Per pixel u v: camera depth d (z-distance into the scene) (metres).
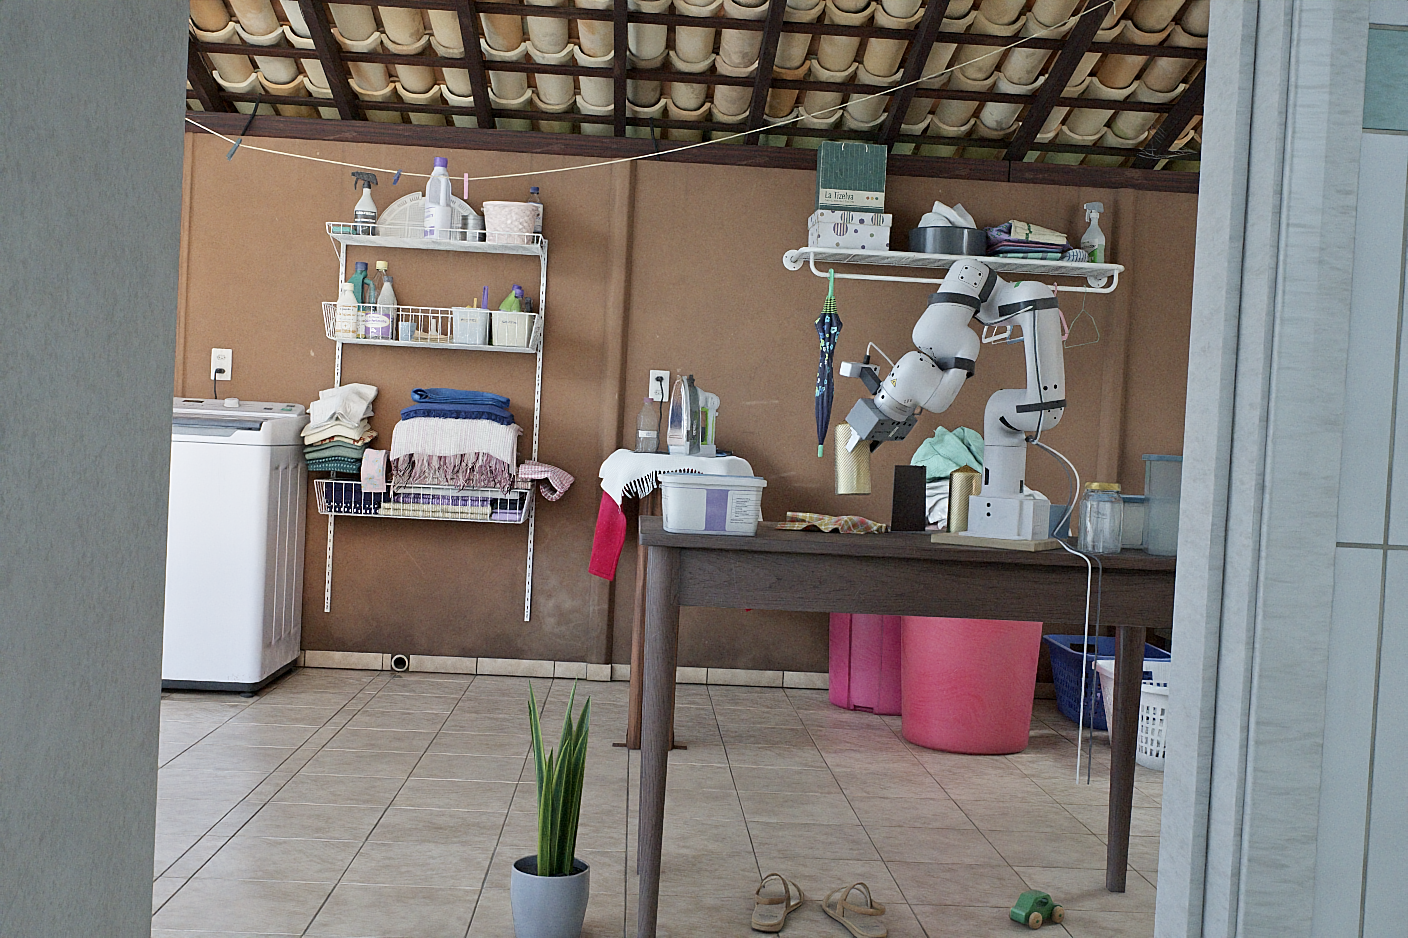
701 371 5.428
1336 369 1.003
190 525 4.704
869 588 2.574
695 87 5.294
